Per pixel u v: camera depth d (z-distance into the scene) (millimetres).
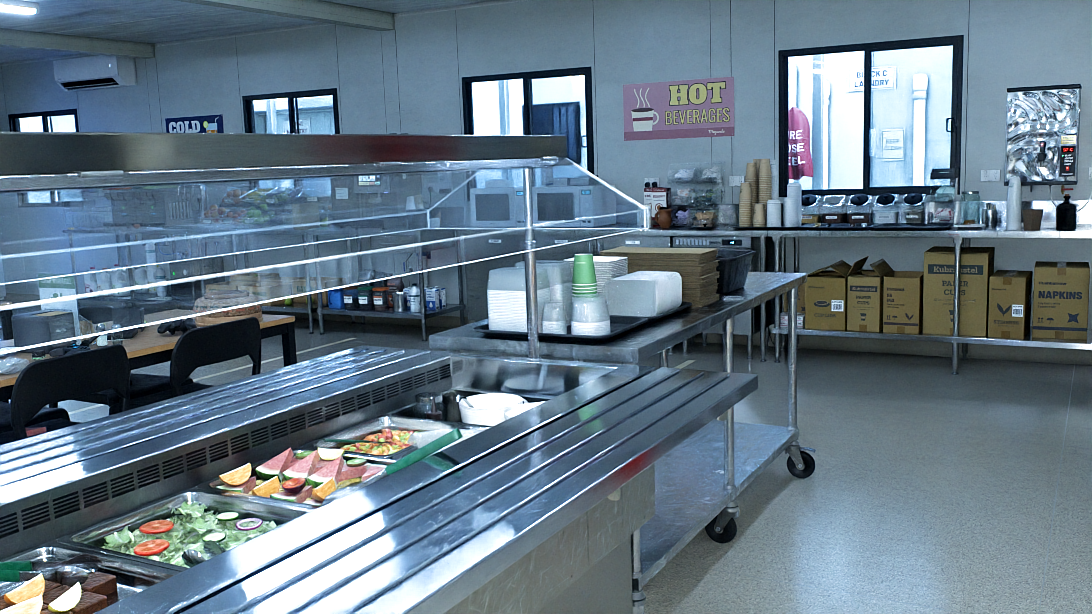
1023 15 6318
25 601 1531
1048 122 6131
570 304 3171
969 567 3417
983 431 5026
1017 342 6075
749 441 4226
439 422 2591
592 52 7768
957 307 6221
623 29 7618
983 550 3556
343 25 8251
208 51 9701
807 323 6724
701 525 3342
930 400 5674
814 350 7205
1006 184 6287
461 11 8278
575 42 7825
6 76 11226
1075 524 3766
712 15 7271
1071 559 3453
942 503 4037
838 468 4526
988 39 6432
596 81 7787
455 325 8760
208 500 2084
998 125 6476
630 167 7753
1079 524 3764
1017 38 6352
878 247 6947
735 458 3998
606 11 7663
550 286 3110
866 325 6539
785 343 7361
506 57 8138
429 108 8568
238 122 9646
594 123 7846
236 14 8339
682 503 3504
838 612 3121
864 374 6385
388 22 8537
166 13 8161
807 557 3550
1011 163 6260
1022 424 5125
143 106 10242
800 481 4367
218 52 9640
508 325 3027
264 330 4585
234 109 9647
